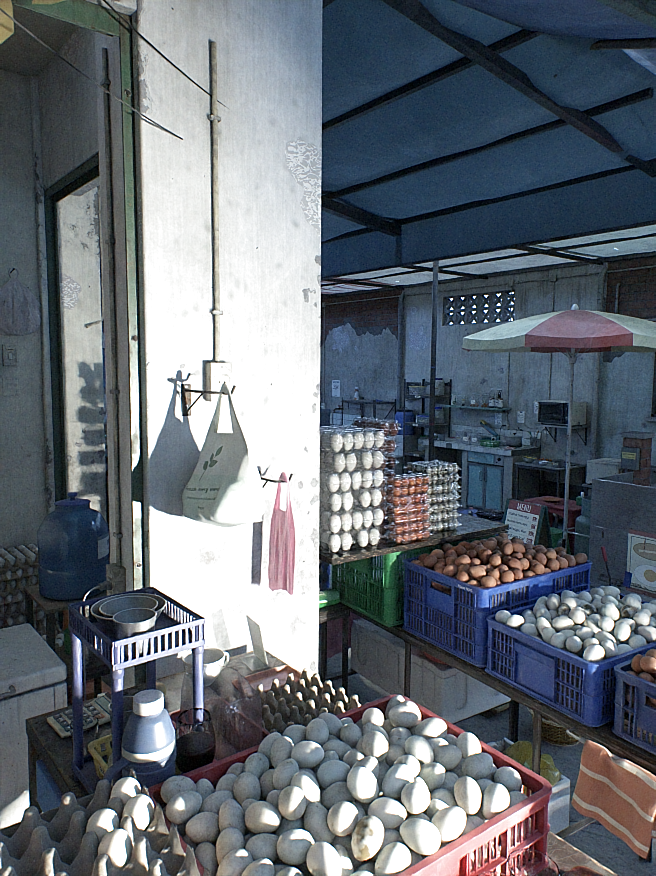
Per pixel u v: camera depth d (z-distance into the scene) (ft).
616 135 11.288
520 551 8.264
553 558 8.126
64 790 4.747
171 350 6.311
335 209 16.432
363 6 8.820
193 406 6.497
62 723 5.391
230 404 5.972
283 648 7.409
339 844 3.453
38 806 5.612
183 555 6.565
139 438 6.314
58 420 12.398
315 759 3.911
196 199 6.342
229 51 6.429
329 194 16.365
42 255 12.019
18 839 2.984
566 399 25.887
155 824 3.024
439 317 30.807
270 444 7.080
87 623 4.341
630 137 11.264
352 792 3.602
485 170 13.328
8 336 11.893
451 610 7.709
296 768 3.814
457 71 10.181
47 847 2.889
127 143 6.024
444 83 10.594
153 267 6.139
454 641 7.679
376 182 15.023
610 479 16.536
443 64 10.014
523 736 10.748
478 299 29.102
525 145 12.294
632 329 16.044
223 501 5.686
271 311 6.952
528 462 25.541
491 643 7.152
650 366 23.273
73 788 4.662
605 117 11.032
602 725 6.266
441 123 11.362
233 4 6.416
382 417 34.246
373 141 12.613
